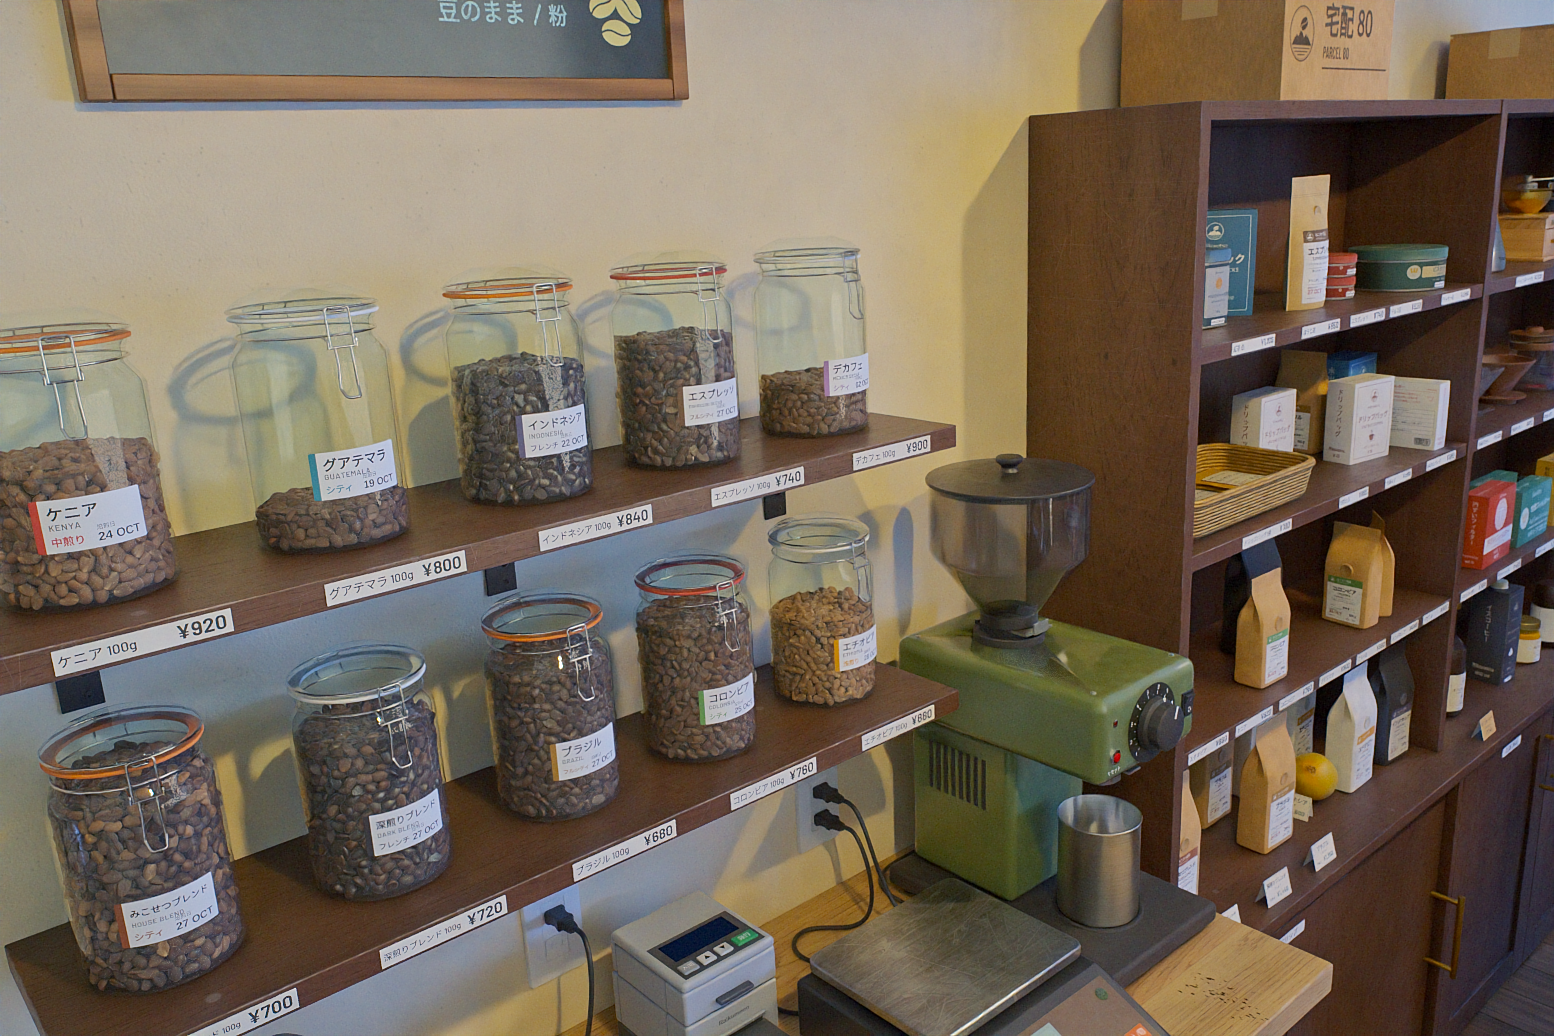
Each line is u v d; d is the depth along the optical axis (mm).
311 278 1071
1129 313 1581
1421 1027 2422
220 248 1019
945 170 1554
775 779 1227
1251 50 1582
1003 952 1313
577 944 1376
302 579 897
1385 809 2111
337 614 1137
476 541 971
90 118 943
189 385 1021
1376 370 2235
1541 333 2524
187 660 1058
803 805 1574
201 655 1065
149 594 881
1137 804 1735
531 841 1118
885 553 1603
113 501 847
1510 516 2412
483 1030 1322
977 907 1395
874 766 1660
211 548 990
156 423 1010
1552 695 2507
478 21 1116
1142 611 1661
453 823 1157
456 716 1236
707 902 1372
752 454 1224
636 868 1421
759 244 1382
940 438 1301
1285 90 1573
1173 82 1667
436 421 1168
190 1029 888
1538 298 2803
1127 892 1456
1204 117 1458
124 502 853
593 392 1275
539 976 1349
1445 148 2074
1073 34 1668
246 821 1115
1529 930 2711
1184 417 1553
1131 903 1465
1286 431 1995
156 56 955
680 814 1155
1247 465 1938
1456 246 2092
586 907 1384
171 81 957
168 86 957
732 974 1274
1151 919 1477
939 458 1639
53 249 942
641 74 1235
